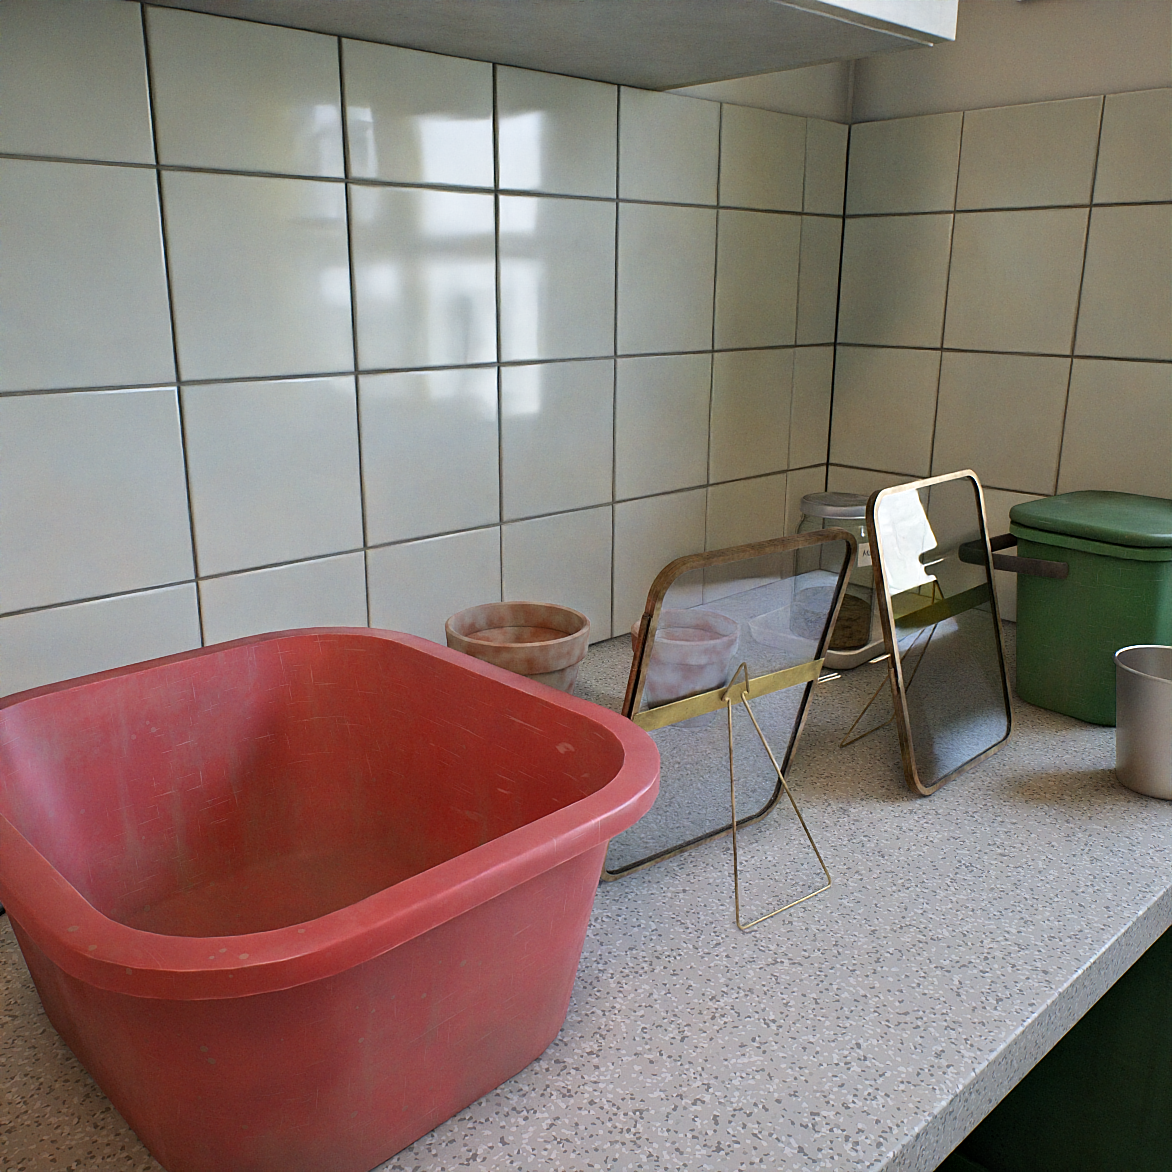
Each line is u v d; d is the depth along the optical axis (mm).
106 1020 451
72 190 723
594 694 1023
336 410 890
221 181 789
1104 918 667
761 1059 545
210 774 685
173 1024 410
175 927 646
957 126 1183
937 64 1195
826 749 905
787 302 1265
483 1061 505
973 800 818
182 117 761
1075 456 1153
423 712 690
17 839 456
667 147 1085
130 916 653
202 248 789
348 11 755
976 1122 549
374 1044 444
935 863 729
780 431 1306
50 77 700
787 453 1324
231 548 851
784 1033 564
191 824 678
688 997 591
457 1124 502
